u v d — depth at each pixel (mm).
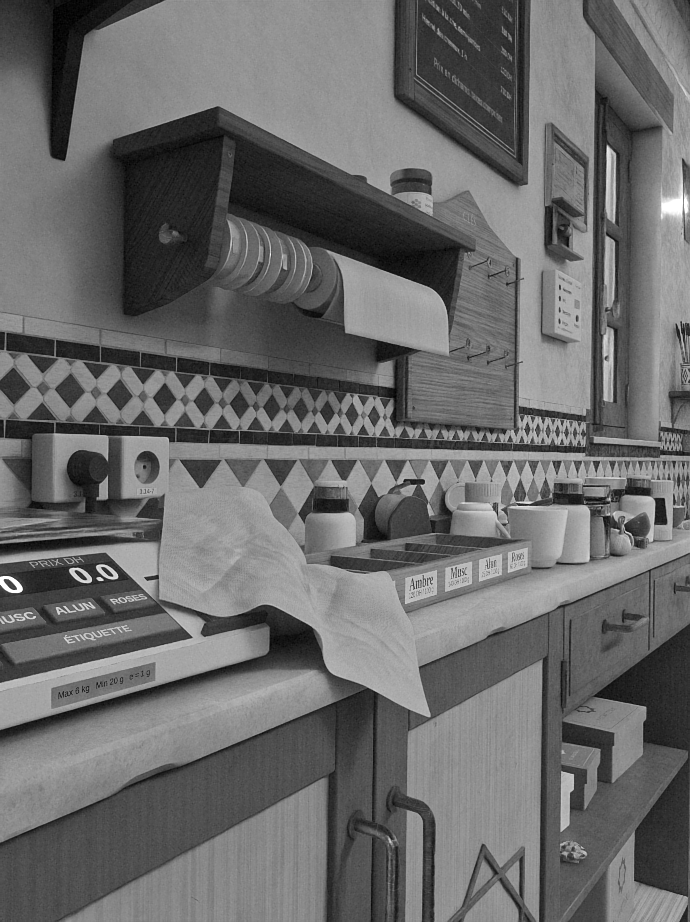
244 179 1011
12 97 842
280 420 1206
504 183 1863
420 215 1198
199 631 560
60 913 426
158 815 482
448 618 791
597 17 2351
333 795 635
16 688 440
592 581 1115
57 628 500
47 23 875
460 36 1648
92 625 517
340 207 1121
